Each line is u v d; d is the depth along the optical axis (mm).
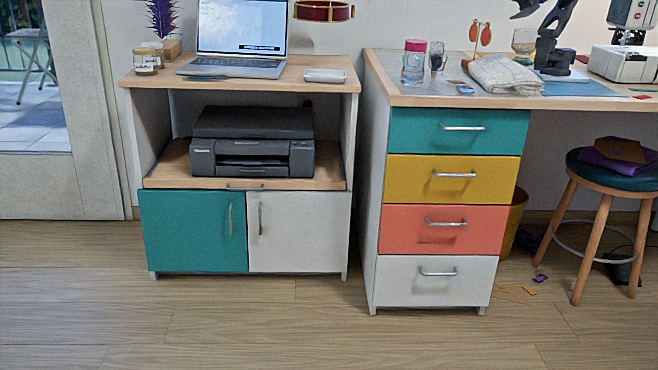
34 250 1897
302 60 1750
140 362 1420
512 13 1825
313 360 1451
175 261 1700
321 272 1820
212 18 1664
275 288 1744
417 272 1541
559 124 2025
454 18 1824
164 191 1584
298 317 1614
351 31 1828
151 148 1679
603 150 1603
